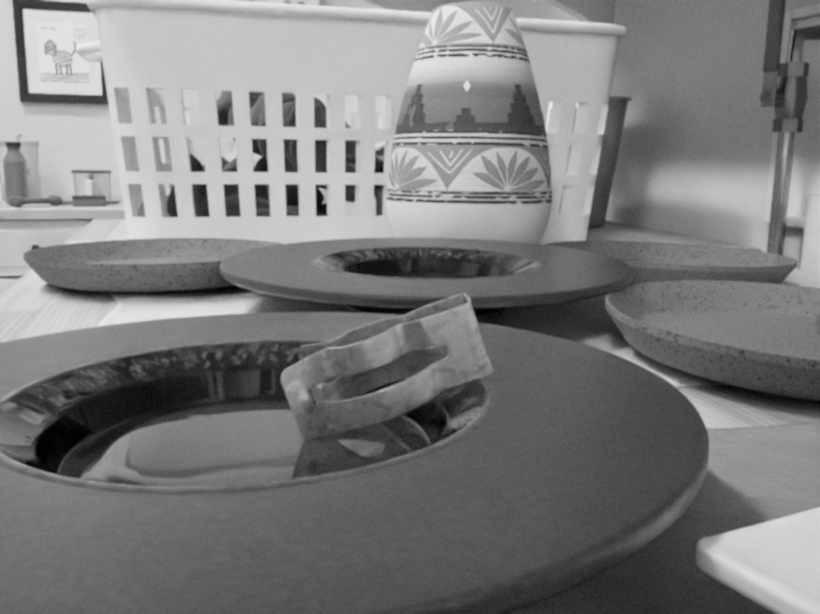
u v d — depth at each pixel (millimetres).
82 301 582
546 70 876
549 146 906
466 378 266
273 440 259
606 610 200
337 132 835
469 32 703
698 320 493
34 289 627
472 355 265
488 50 701
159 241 762
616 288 481
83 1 2816
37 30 2782
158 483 225
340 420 260
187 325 366
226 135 807
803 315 518
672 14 1139
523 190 707
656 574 218
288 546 156
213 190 818
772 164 934
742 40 998
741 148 1007
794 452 308
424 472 194
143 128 785
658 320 488
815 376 343
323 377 267
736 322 492
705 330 466
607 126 1156
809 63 884
